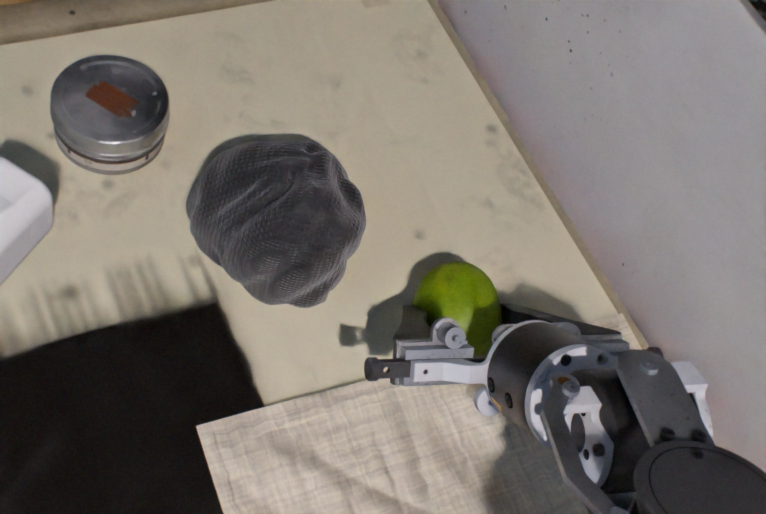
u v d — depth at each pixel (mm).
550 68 831
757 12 637
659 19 712
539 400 541
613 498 520
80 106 707
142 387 650
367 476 649
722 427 757
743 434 740
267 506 626
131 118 710
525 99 872
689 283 749
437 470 662
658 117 735
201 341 674
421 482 655
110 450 625
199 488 624
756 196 674
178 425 642
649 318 799
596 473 485
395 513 641
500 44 885
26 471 608
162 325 674
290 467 641
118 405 640
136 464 624
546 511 663
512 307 692
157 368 658
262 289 684
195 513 616
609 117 782
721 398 750
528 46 850
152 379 654
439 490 655
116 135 700
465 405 690
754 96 655
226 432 645
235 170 669
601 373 499
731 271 710
